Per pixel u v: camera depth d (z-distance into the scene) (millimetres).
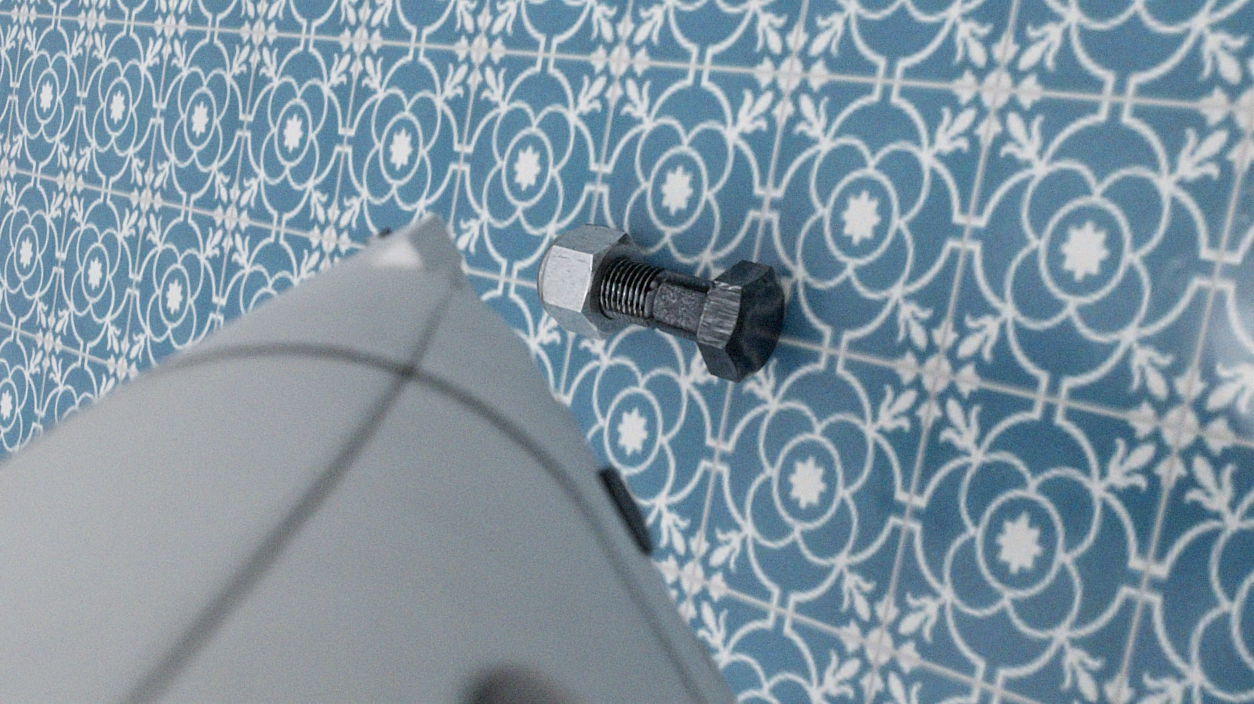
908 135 218
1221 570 187
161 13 351
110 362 363
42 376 384
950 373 213
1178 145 192
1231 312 187
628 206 254
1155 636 193
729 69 240
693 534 243
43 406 384
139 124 357
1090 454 199
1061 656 201
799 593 229
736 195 239
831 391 226
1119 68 198
